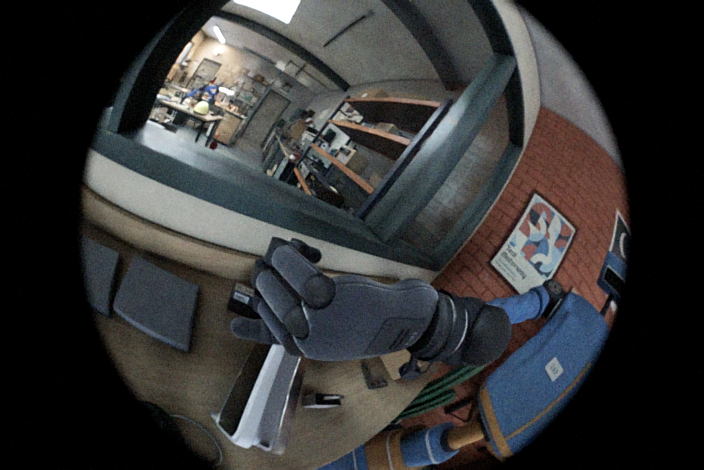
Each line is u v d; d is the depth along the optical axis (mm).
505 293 709
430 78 1525
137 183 100
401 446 238
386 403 230
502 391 178
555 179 548
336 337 80
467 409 504
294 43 1989
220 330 186
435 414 623
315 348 80
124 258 90
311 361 251
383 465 162
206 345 147
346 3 701
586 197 318
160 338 83
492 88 307
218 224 228
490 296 772
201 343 143
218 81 3056
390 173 950
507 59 235
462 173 1113
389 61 1646
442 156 411
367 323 84
